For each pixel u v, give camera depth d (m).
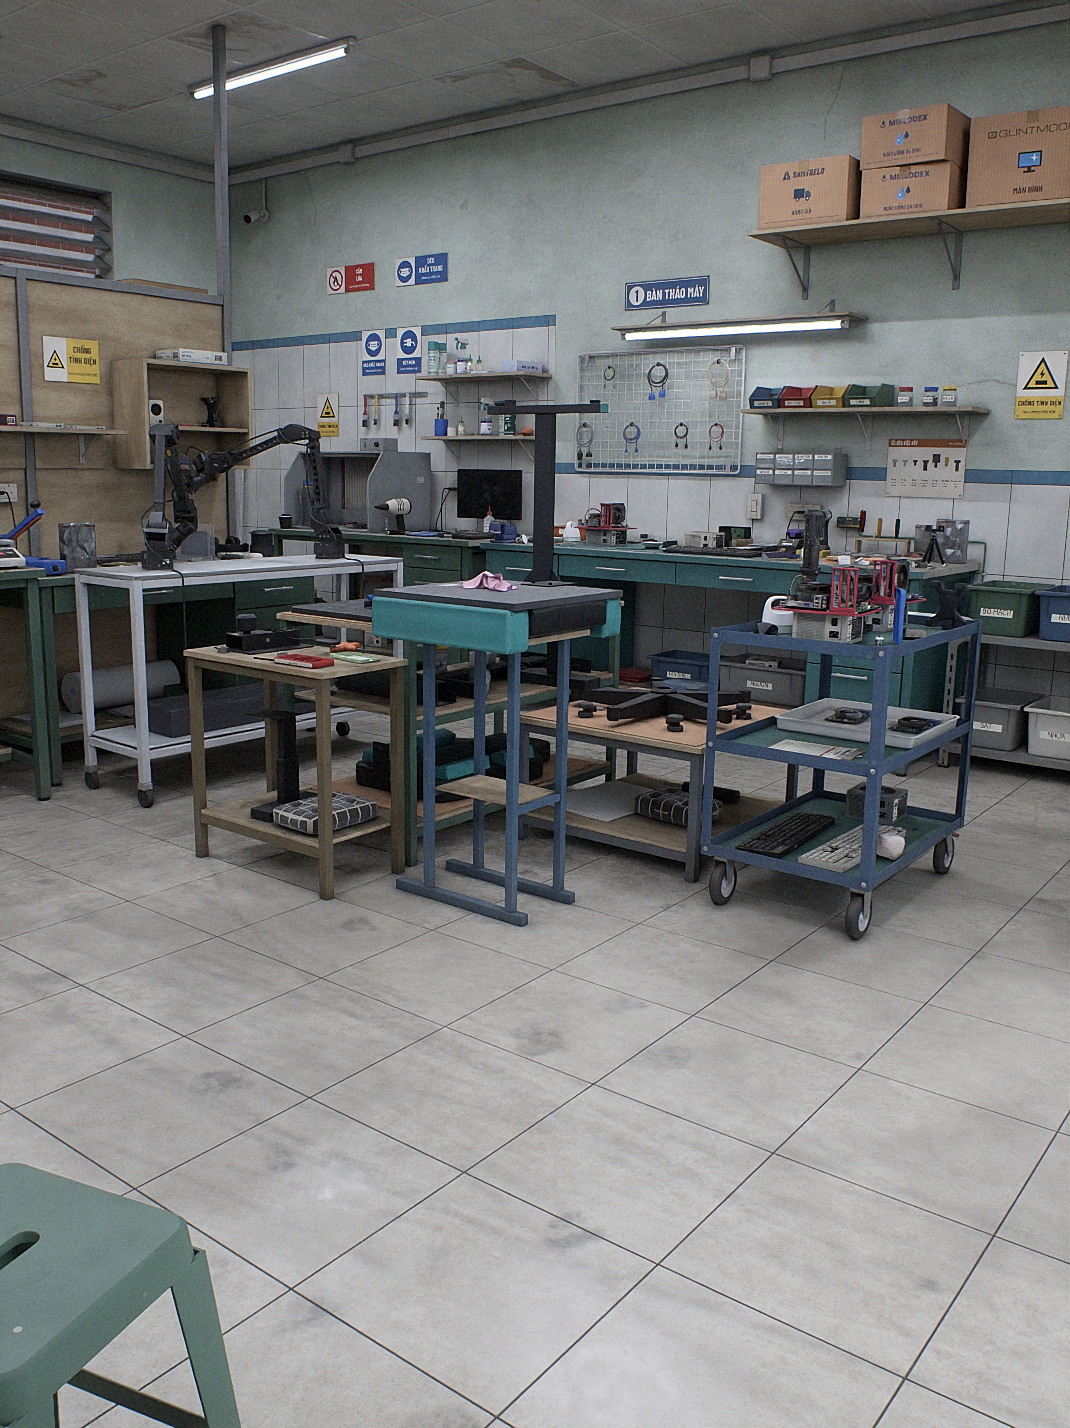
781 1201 1.997
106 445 5.138
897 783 4.767
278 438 4.979
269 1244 1.861
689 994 2.802
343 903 3.353
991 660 5.295
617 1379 1.590
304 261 7.568
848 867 3.216
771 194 5.228
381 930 3.162
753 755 3.210
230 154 7.512
